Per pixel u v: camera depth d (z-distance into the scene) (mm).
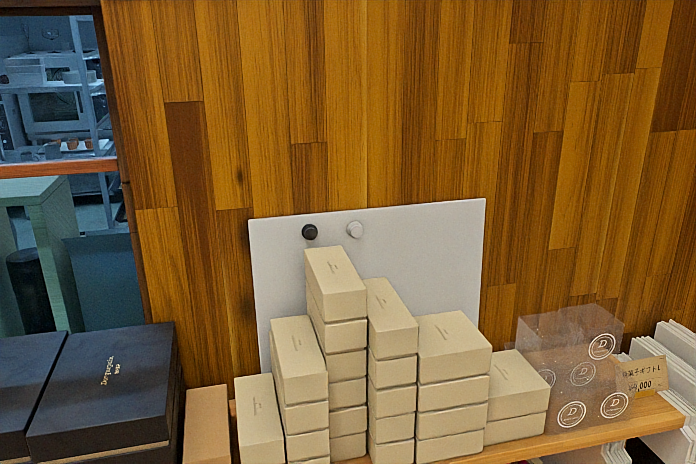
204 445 623
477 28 696
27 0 614
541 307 881
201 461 604
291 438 623
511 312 871
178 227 699
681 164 844
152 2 603
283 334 672
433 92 713
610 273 889
